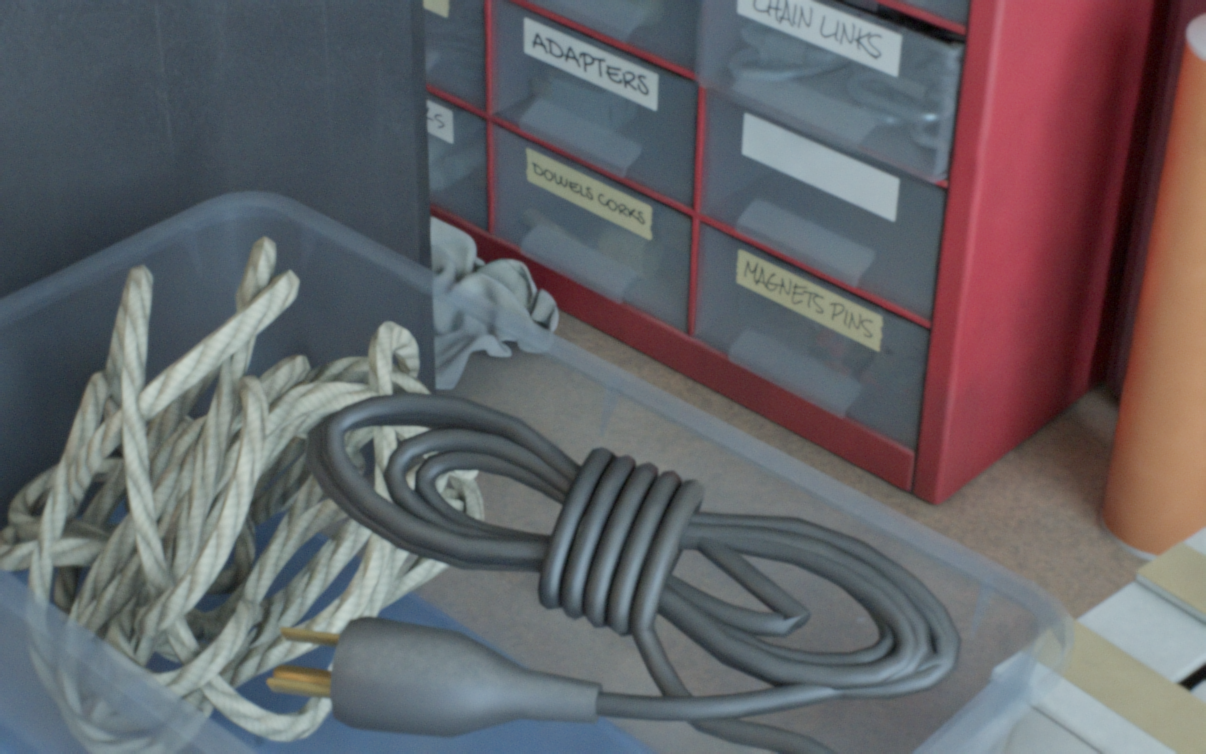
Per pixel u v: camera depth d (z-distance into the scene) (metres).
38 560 0.645
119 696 0.626
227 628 0.613
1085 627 0.651
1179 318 0.822
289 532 0.660
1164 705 0.625
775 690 0.509
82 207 0.737
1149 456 0.859
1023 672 0.635
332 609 0.614
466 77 1.027
